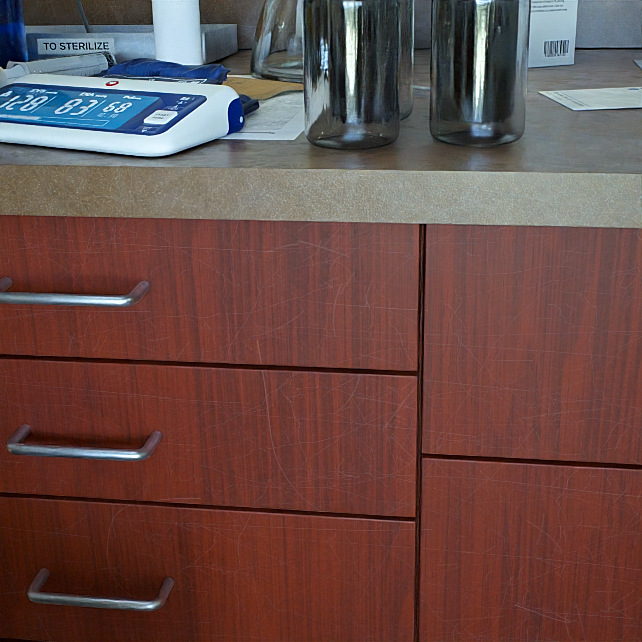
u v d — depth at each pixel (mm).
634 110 784
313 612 772
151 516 763
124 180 643
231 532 758
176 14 966
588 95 843
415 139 699
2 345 731
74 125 690
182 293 697
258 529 754
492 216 618
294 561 759
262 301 691
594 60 1048
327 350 696
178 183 639
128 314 708
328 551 752
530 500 714
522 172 606
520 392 687
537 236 649
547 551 726
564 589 734
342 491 733
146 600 754
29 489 770
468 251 659
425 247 663
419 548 764
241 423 725
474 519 725
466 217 620
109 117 693
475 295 668
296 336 696
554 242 649
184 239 683
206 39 1023
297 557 757
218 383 717
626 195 602
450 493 721
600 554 720
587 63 1029
